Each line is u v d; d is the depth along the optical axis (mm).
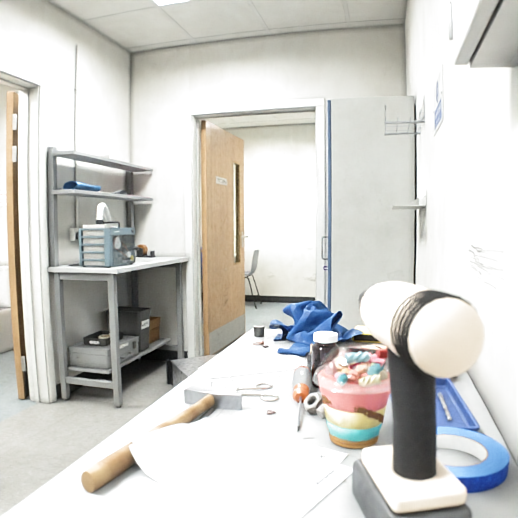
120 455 482
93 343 2996
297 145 6656
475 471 445
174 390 754
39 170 2747
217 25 3253
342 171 2450
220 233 4166
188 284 3764
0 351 4004
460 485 354
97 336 3182
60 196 2969
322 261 3484
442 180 1318
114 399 2831
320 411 634
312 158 6620
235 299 4577
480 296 783
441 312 320
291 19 3162
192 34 3406
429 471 367
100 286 3444
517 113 548
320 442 566
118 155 3638
